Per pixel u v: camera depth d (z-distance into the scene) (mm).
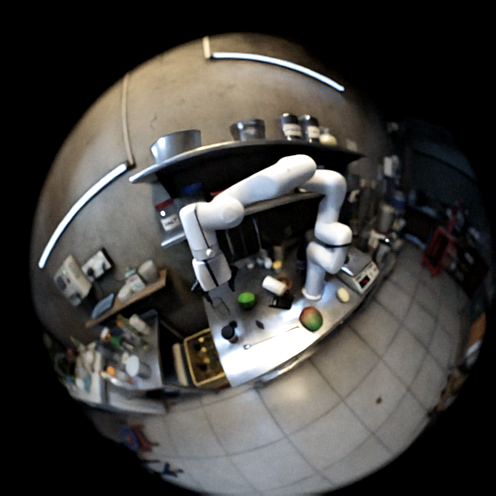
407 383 509
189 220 266
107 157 225
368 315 1297
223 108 384
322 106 517
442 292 976
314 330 537
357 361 957
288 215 964
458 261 790
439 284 1106
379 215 737
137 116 190
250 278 903
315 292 680
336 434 451
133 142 276
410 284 1387
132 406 357
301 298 723
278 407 799
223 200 271
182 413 709
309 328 547
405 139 1081
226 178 637
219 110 385
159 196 514
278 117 423
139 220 512
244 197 375
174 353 912
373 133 813
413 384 451
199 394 833
